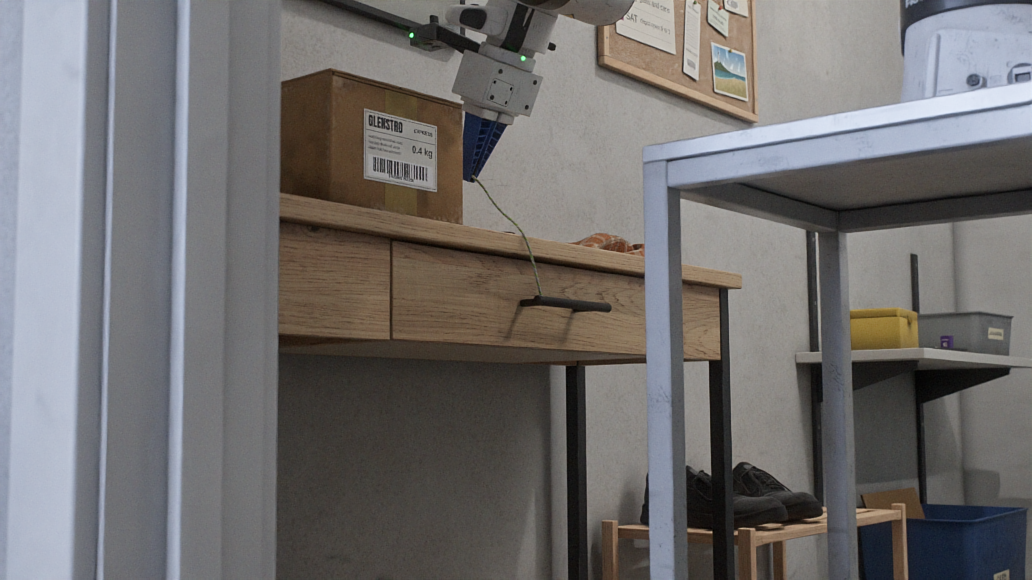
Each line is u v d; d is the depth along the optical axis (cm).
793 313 282.5
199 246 73.0
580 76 221.0
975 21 103.6
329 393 168.5
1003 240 362.4
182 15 73.7
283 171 130.9
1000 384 360.1
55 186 70.4
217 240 74.0
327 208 123.6
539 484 203.9
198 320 72.6
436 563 183.1
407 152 134.6
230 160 76.7
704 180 104.4
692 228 248.9
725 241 259.3
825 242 134.5
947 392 334.4
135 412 70.2
